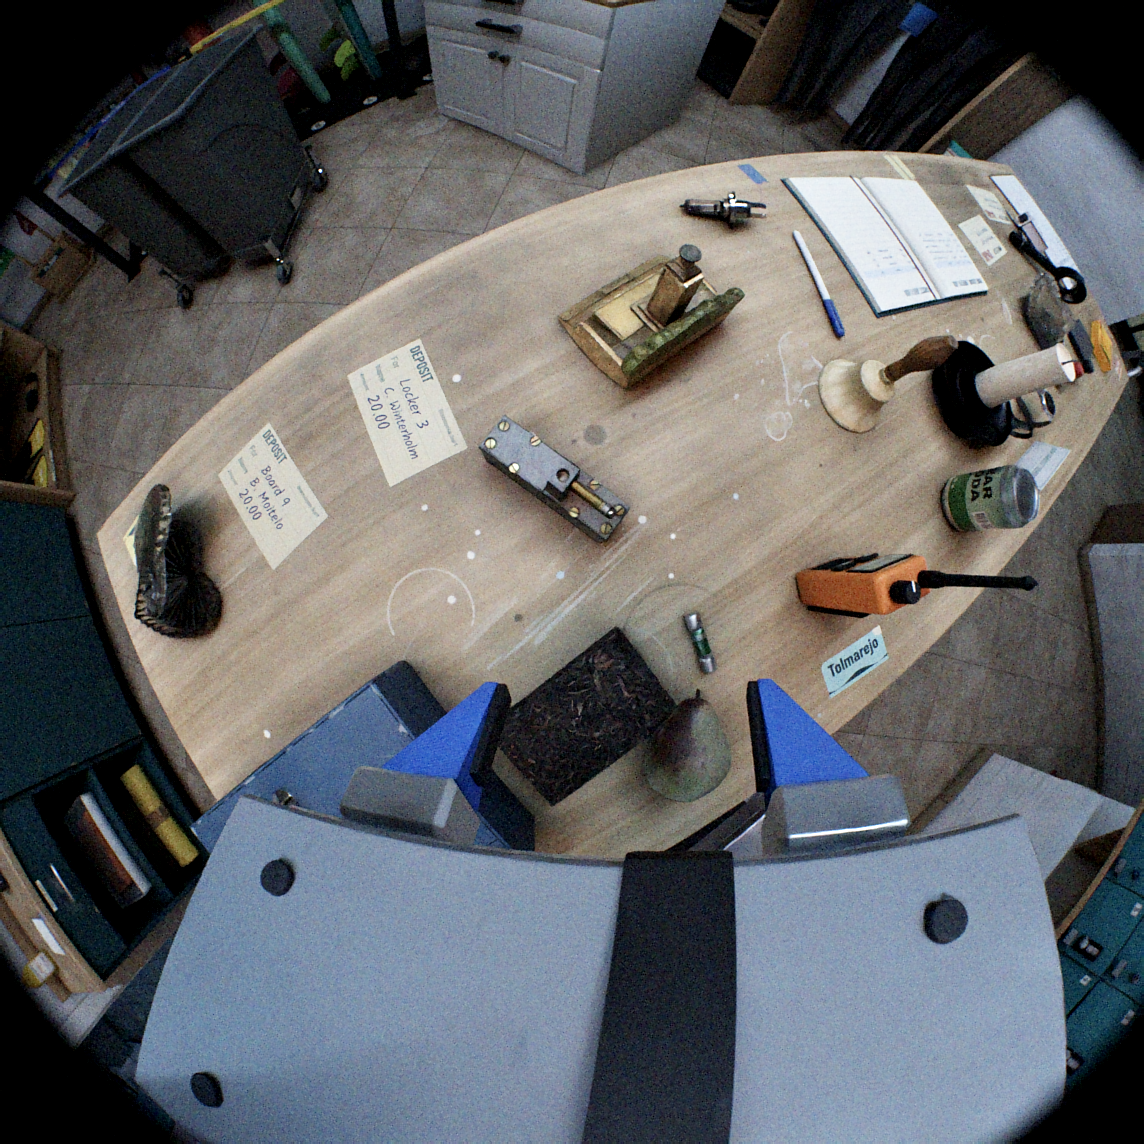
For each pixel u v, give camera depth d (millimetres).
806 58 913
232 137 559
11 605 630
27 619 695
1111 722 1608
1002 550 469
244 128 578
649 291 376
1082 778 1752
